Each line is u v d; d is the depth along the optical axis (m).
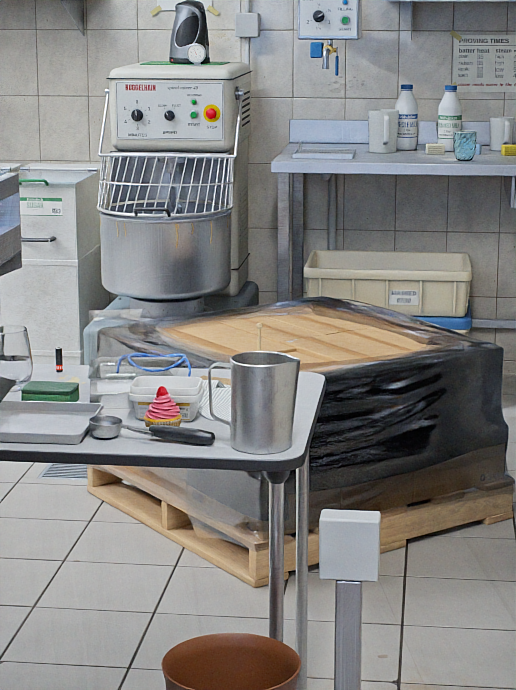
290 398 2.379
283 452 2.390
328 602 3.596
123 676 3.206
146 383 2.612
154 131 5.076
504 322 5.638
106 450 2.400
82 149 5.734
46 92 5.698
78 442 2.430
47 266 5.290
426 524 3.982
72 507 4.259
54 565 3.828
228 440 2.454
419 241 5.664
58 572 3.781
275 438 2.376
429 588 3.680
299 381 2.826
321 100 5.581
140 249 4.843
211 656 2.410
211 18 5.558
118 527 4.100
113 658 3.293
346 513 2.441
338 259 5.563
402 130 5.333
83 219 5.345
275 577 2.427
